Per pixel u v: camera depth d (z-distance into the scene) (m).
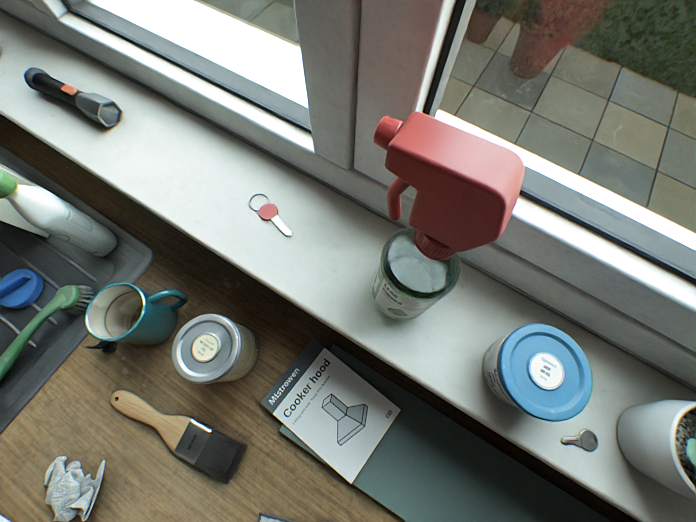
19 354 0.458
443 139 0.139
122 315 0.468
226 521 0.407
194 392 0.462
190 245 0.545
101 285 0.520
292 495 0.419
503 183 0.130
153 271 0.527
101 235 0.500
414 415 0.444
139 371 0.470
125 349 0.481
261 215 0.380
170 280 0.522
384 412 0.439
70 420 0.444
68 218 0.438
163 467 0.427
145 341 0.446
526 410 0.260
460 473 0.419
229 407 0.456
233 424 0.448
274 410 0.437
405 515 0.401
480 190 0.131
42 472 0.420
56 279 0.521
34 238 0.547
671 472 0.246
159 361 0.476
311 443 0.425
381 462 0.422
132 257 0.532
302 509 0.414
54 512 0.382
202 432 0.428
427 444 0.431
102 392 0.458
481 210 0.141
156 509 0.409
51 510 0.405
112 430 0.441
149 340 0.451
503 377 0.269
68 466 0.420
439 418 0.443
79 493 0.389
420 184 0.149
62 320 0.498
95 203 0.570
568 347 0.280
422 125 0.142
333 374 0.457
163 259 0.535
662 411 0.267
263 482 0.424
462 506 0.406
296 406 0.440
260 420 0.451
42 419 0.443
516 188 0.137
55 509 0.382
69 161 0.602
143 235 0.550
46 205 0.411
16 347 0.450
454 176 0.133
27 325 0.456
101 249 0.513
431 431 0.437
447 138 0.139
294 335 0.495
